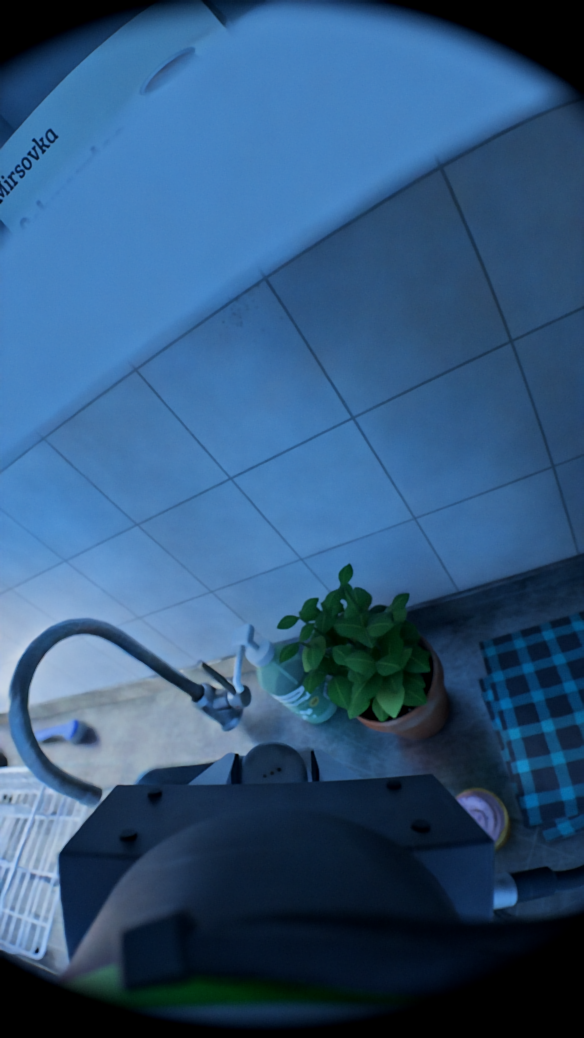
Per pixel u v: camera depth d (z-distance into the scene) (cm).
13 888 68.6
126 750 81.0
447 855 12.3
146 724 82.9
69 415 46.5
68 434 48.2
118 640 59.3
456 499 48.3
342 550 55.5
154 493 52.6
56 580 66.6
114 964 6.1
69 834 74.7
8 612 74.8
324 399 42.2
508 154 27.7
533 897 12.5
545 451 43.1
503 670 52.5
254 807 15.8
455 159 28.5
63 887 12.2
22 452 50.6
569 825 38.0
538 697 48.0
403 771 51.6
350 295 35.8
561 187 28.4
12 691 45.5
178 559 60.1
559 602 54.3
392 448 45.0
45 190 18.8
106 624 58.4
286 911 5.6
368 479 47.8
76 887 12.2
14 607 73.5
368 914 5.5
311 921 5.4
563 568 52.6
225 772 23.1
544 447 42.8
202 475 50.0
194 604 66.6
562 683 47.4
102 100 16.1
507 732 47.5
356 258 33.9
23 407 5.4
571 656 48.7
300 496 50.4
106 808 15.7
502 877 13.1
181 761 72.0
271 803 16.1
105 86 15.8
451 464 45.4
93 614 71.7
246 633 54.5
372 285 35.1
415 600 60.4
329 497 50.1
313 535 54.3
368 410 42.5
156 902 7.7
